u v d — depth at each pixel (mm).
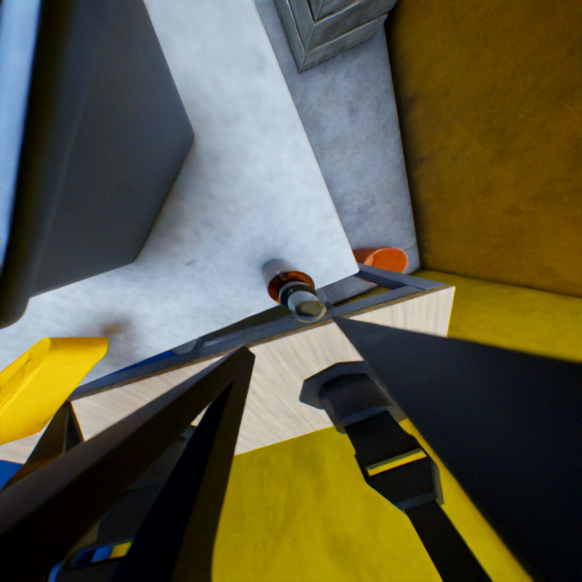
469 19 496
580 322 584
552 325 609
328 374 333
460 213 823
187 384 51
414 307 286
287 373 325
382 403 287
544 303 688
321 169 851
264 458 592
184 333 236
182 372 280
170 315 218
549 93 464
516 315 689
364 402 287
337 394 317
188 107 130
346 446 535
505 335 639
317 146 802
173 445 344
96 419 307
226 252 189
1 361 214
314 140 789
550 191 562
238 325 969
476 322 728
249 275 207
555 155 514
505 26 459
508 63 487
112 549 533
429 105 681
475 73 544
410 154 849
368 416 295
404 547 357
